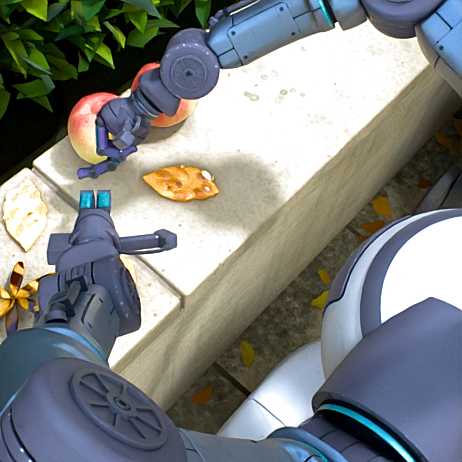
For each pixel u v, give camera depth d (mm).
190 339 1139
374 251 625
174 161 948
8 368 386
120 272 557
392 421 505
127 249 648
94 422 325
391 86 1041
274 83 1026
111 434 324
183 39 765
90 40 1197
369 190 1521
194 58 754
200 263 880
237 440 444
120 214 903
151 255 879
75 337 419
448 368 527
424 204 1471
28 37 1121
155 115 808
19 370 379
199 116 987
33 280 835
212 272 880
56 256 629
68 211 900
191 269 875
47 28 1159
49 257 629
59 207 902
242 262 1088
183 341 1113
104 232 634
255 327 1440
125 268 565
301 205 1147
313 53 1059
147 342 853
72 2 1139
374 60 1063
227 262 902
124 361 830
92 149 886
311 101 1016
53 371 343
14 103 1401
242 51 761
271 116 997
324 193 1218
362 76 1046
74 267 563
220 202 924
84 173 853
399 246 610
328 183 1195
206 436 422
